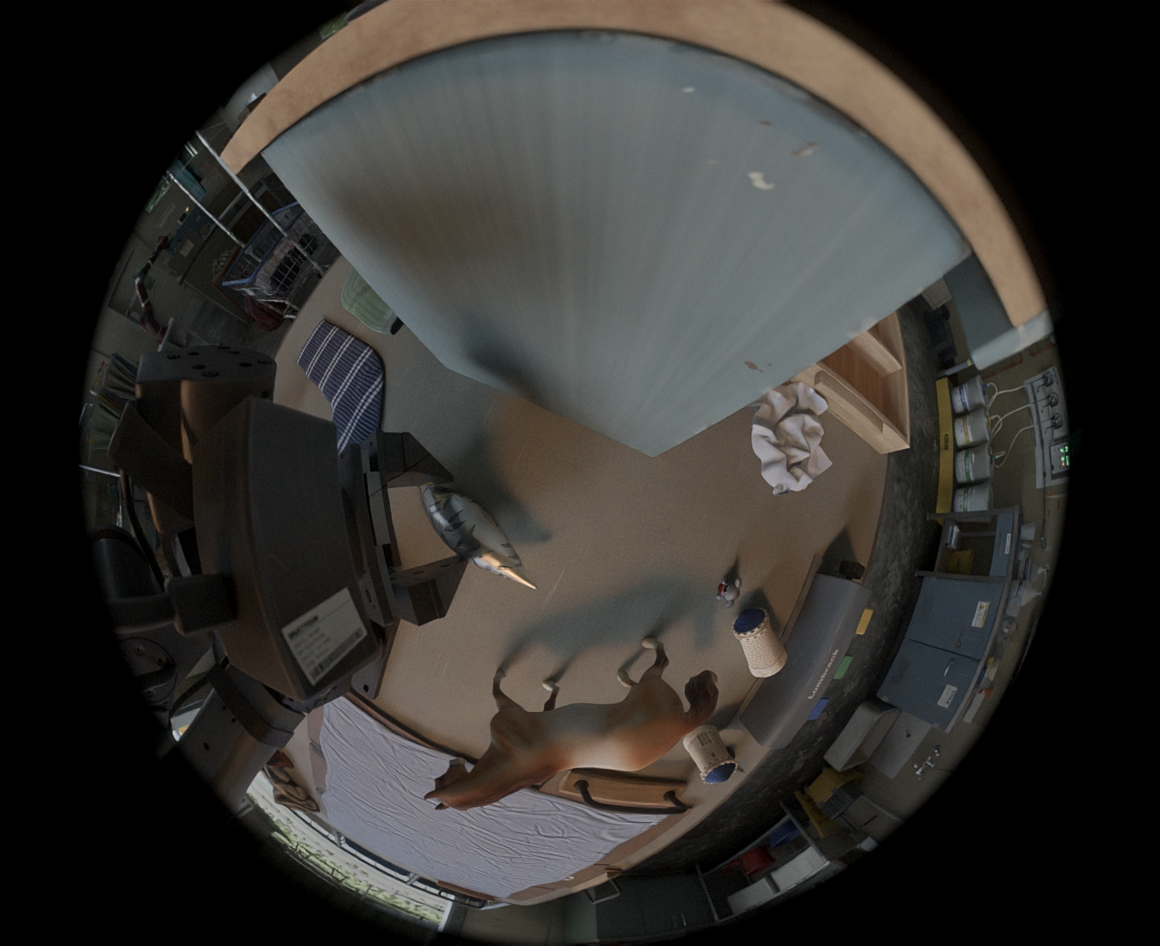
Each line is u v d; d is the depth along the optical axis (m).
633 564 0.249
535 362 0.170
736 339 0.077
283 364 0.290
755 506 0.256
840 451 0.263
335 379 0.277
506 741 0.124
